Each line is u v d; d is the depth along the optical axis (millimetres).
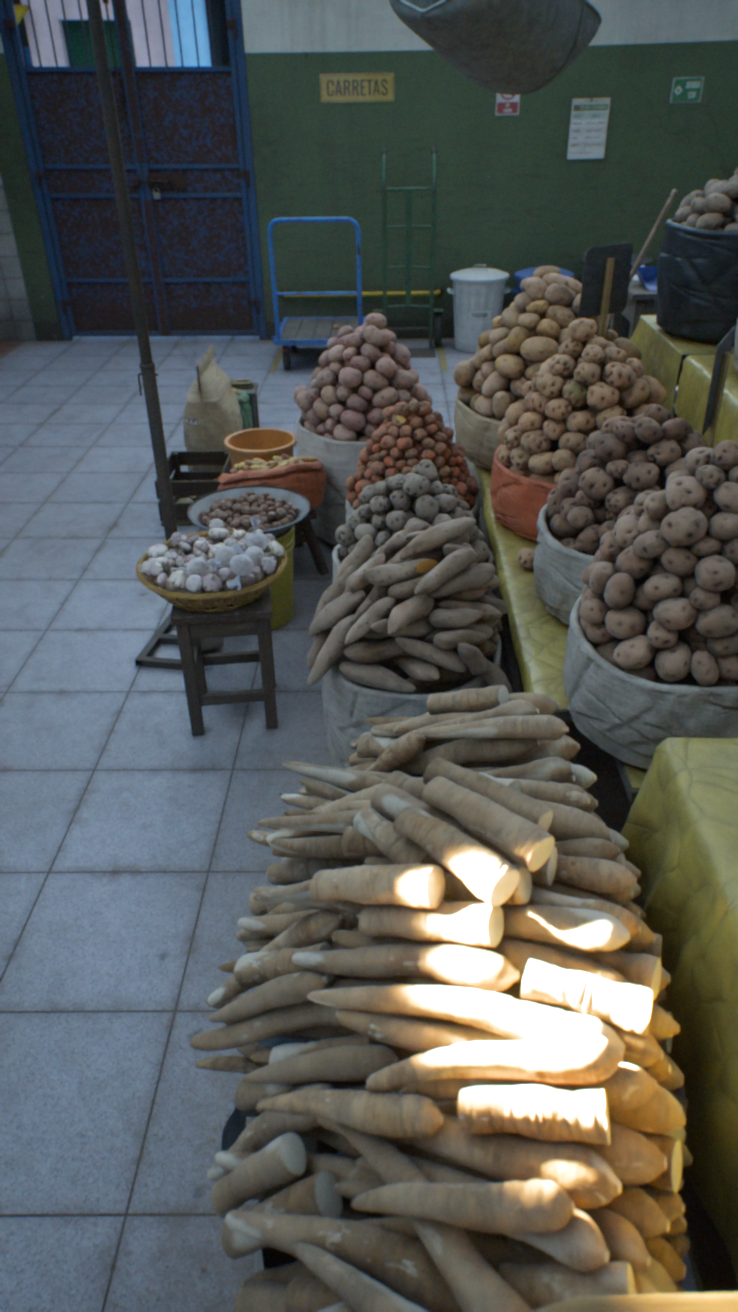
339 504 3690
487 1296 828
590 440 2269
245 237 6702
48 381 6128
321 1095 1000
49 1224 1579
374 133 6328
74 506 4284
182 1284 1498
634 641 1719
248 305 6968
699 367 2725
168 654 3146
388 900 1116
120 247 6773
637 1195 918
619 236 6643
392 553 2273
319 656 2160
